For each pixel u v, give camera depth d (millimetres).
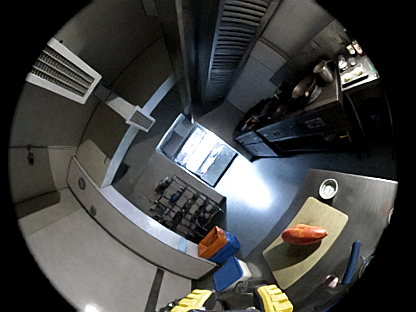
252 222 1848
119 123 1489
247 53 1221
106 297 428
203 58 1431
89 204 1424
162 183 2937
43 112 428
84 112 1233
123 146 1639
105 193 1530
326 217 259
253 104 2698
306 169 1401
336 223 200
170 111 3311
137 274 1195
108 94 957
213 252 1613
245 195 2679
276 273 279
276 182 1949
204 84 2258
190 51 1052
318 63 594
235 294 329
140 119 1200
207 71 1764
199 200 3491
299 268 215
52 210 757
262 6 354
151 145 3339
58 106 658
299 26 389
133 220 1529
